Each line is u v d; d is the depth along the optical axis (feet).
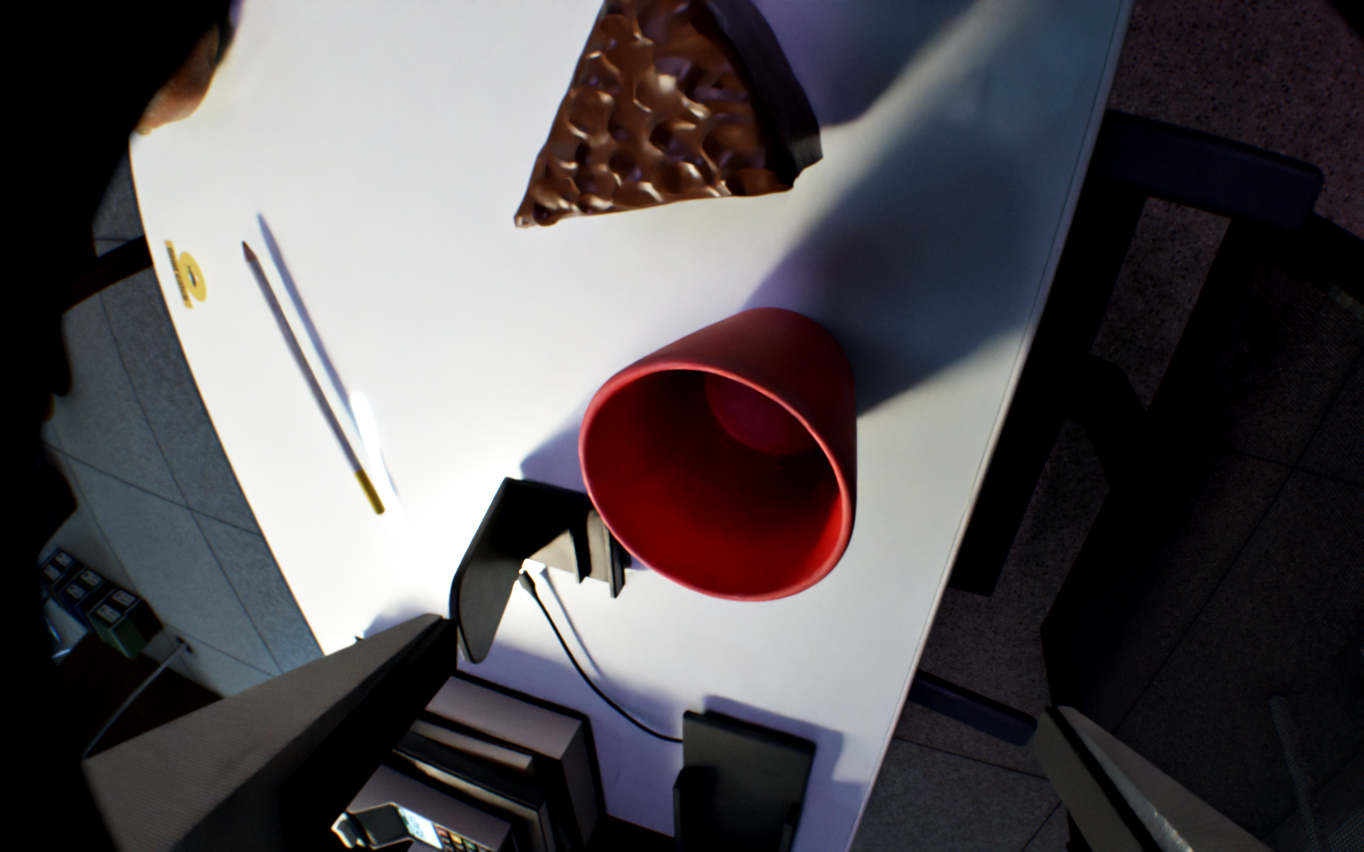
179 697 10.209
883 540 1.184
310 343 1.287
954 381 0.971
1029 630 4.455
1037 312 0.881
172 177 1.126
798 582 0.840
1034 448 2.030
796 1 0.737
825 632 1.369
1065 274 1.709
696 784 1.785
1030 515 3.923
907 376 0.987
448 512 1.479
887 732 1.513
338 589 1.842
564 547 1.381
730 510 0.990
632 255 0.991
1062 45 0.691
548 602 1.574
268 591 7.331
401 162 0.994
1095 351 3.256
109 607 8.840
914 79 0.756
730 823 1.871
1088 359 2.121
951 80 0.746
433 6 0.834
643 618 1.509
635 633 1.551
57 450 7.365
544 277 1.054
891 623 1.302
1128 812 0.209
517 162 0.948
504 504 1.283
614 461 0.862
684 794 1.731
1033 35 0.694
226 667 9.399
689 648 1.528
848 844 1.880
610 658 1.641
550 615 1.603
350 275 1.156
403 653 0.220
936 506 1.110
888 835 6.561
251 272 1.155
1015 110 0.746
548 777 1.778
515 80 0.875
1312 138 2.427
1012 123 0.755
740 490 1.023
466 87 0.896
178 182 1.129
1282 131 2.455
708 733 1.613
